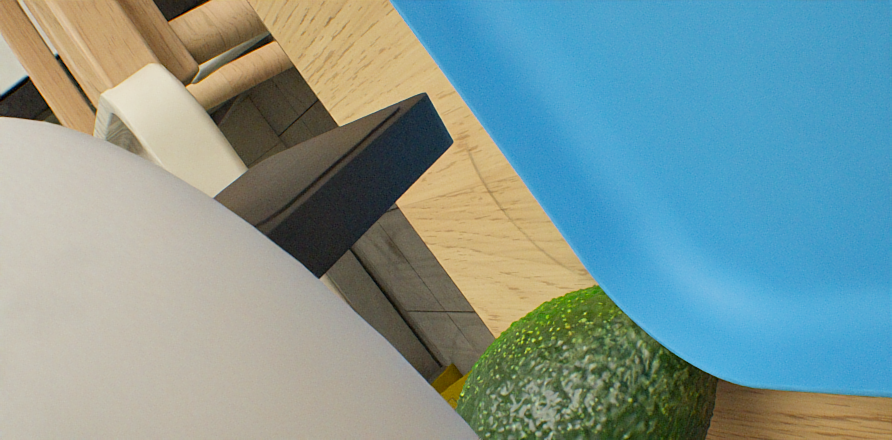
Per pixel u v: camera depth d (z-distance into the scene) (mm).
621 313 243
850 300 199
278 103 3089
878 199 174
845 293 200
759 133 192
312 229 54
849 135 170
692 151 215
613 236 243
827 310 206
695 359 227
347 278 3516
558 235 308
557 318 253
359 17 318
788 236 206
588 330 244
